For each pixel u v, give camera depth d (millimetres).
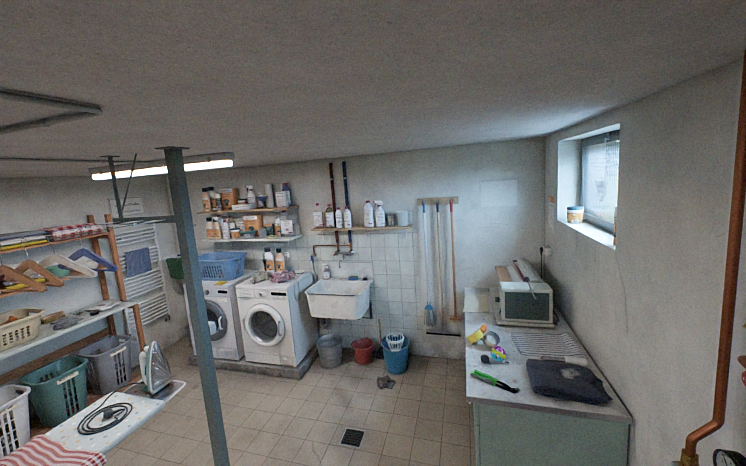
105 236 3161
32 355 2803
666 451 1192
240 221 3866
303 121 1207
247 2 398
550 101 1191
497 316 2384
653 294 1243
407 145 2564
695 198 1002
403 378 3074
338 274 3569
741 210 785
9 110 775
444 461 2161
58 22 410
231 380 3255
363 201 3359
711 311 951
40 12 385
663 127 1149
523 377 1738
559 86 966
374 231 3375
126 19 415
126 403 1647
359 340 3503
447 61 669
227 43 506
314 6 419
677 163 1081
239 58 569
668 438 1178
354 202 3391
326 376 3199
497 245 3029
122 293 3254
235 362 3400
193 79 658
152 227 3834
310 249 3637
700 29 601
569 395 1545
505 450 1643
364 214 3250
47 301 2915
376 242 3386
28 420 2497
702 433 886
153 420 2768
